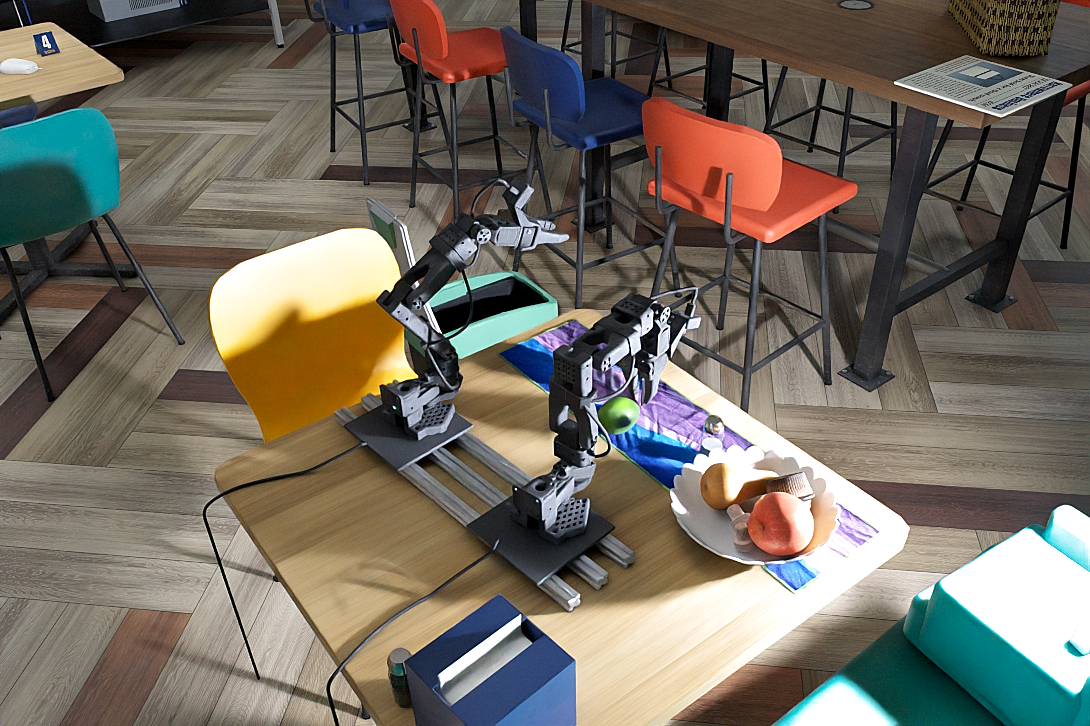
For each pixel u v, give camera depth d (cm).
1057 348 293.9
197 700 200.5
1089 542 147.2
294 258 190.9
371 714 113.3
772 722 192.8
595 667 115.9
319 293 196.1
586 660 116.8
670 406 156.3
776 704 196.1
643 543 132.1
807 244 350.5
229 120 464.5
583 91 262.0
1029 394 276.0
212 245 362.0
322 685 202.7
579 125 279.1
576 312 180.1
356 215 379.0
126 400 285.1
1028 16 231.6
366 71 516.8
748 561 121.6
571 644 118.8
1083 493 243.0
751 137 210.9
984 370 285.9
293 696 200.7
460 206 383.0
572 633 120.1
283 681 203.8
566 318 178.5
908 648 151.5
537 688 99.9
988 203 373.0
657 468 144.3
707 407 156.0
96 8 528.8
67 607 221.7
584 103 264.8
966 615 136.5
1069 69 230.0
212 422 275.6
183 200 394.1
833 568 127.6
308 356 199.2
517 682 100.5
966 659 139.3
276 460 148.2
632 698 112.3
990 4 235.2
